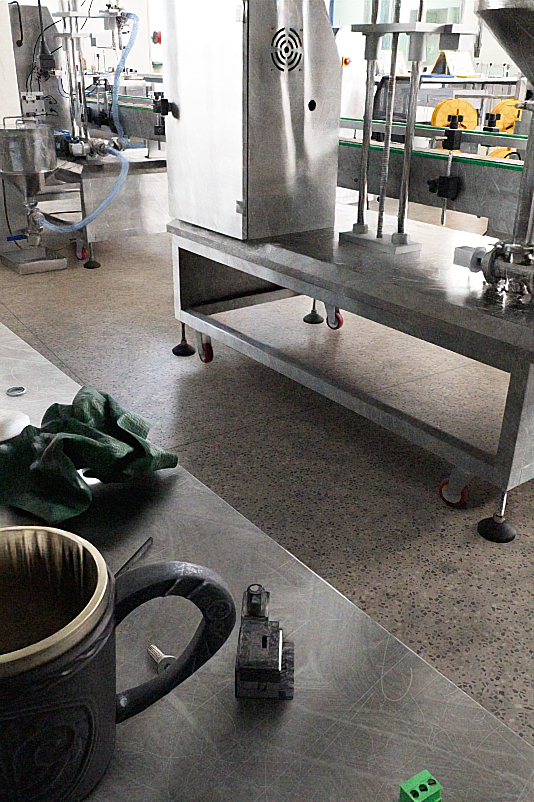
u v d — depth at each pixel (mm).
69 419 565
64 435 527
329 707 385
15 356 823
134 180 3860
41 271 3776
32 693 285
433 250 2170
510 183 2009
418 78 1964
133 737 366
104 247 4299
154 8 11862
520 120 4246
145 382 2535
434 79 8590
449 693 395
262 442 2155
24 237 3859
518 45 1511
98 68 9574
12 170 3542
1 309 3227
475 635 1445
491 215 2083
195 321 2629
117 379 2554
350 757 358
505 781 348
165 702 387
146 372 2615
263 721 377
